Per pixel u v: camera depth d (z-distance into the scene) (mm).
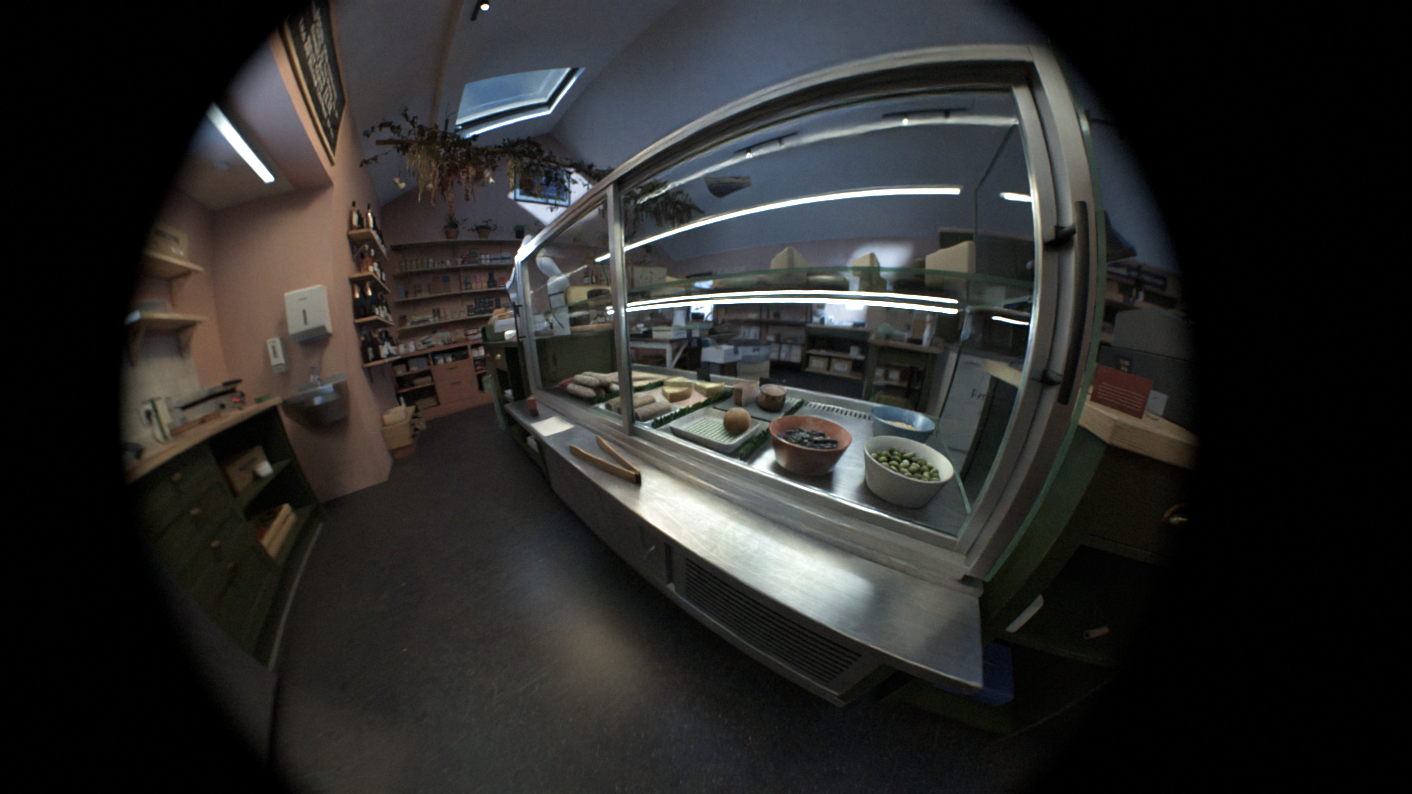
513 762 265
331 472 1108
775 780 233
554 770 270
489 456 1896
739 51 1396
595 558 1014
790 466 466
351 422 1215
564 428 797
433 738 249
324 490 1060
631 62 1806
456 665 486
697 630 695
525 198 3386
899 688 289
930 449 358
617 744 357
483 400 3328
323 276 866
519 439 1758
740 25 1081
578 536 1138
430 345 2751
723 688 500
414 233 2421
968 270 188
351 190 969
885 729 259
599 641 660
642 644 655
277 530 479
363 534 909
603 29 1164
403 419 1820
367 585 643
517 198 3296
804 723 356
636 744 360
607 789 242
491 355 1869
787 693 450
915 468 339
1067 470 123
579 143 3375
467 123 1869
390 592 658
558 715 417
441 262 2841
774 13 839
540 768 268
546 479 1455
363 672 322
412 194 2184
